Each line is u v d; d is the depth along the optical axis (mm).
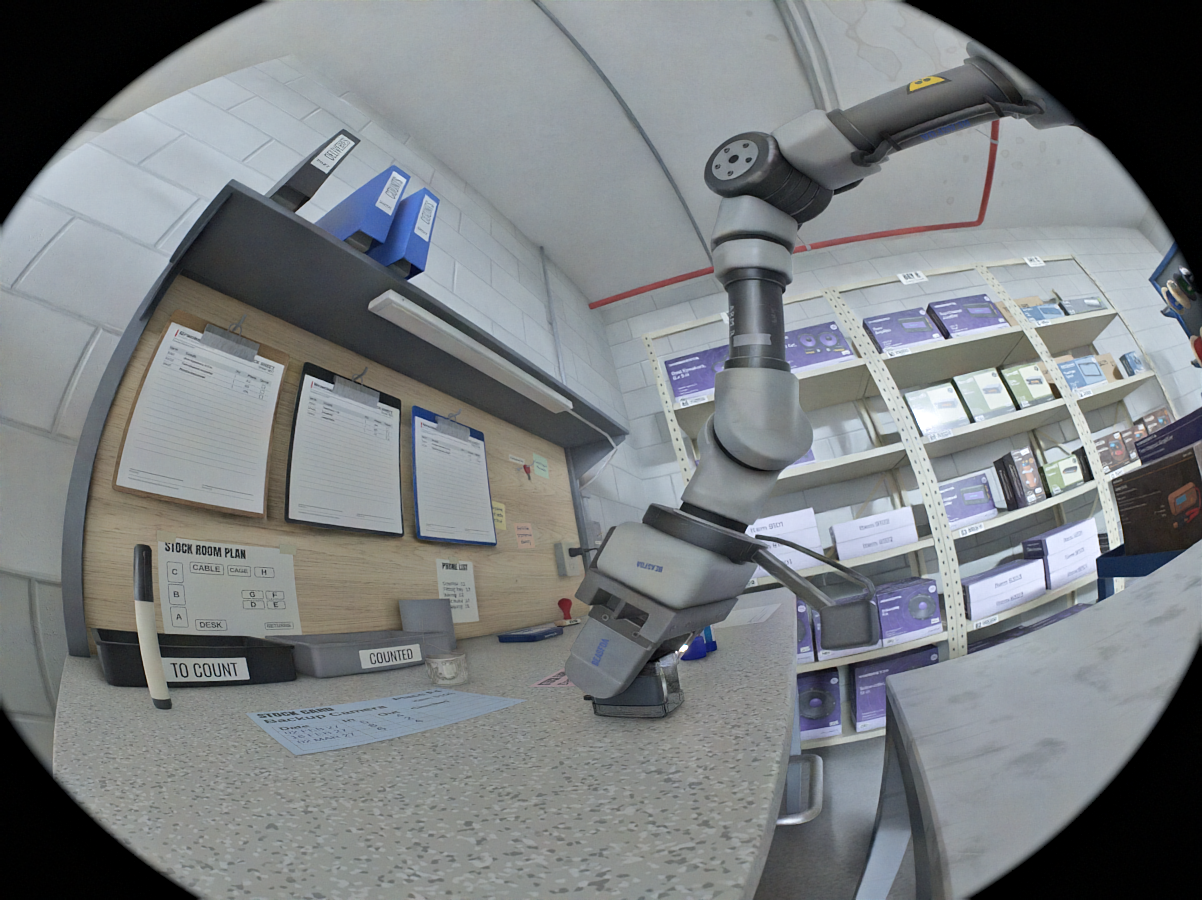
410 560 727
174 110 235
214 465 417
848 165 144
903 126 100
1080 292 1186
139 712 115
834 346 1579
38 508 196
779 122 1154
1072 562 874
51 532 209
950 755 78
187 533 379
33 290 156
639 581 195
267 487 487
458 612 783
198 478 391
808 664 1283
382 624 616
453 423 915
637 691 209
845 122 119
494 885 51
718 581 201
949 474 1587
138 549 175
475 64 809
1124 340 984
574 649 220
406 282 594
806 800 813
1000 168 975
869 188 1508
